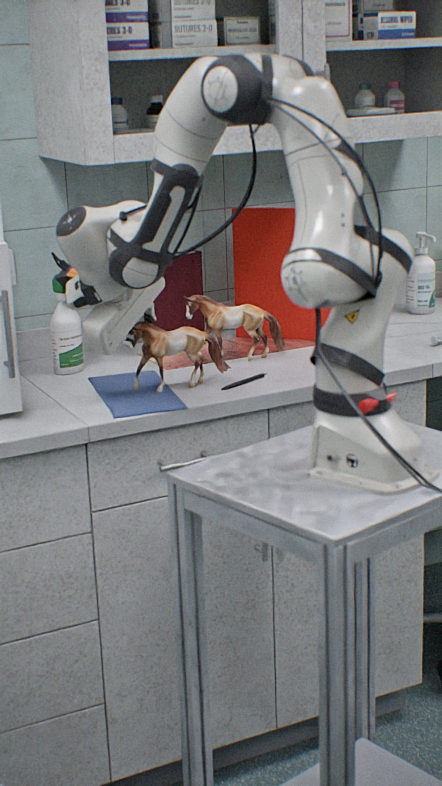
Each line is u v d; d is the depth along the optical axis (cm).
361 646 232.7
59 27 235.5
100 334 221.2
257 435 241.8
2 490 219.4
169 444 233.0
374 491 182.0
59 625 231.8
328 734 178.0
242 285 278.5
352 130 258.6
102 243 212.4
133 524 233.8
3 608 225.4
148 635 241.8
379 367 187.2
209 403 232.8
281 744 273.5
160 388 240.1
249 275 277.3
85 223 208.6
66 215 211.8
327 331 187.5
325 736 177.9
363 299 183.9
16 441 216.1
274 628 256.3
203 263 285.9
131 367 261.0
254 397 236.9
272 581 253.3
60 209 266.3
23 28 252.7
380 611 268.6
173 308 269.3
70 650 234.4
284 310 277.4
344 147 180.1
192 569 197.7
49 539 226.2
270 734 271.3
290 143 181.2
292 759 269.2
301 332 277.8
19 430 220.8
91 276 215.9
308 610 259.1
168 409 228.8
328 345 185.3
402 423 188.2
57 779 240.4
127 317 226.5
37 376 256.7
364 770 222.4
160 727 248.8
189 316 257.8
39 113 255.6
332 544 167.1
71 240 209.2
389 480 183.0
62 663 234.3
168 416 229.1
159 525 236.6
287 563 253.3
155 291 230.5
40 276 268.0
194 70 191.8
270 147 250.5
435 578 344.4
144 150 237.9
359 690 236.1
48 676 233.5
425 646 316.6
